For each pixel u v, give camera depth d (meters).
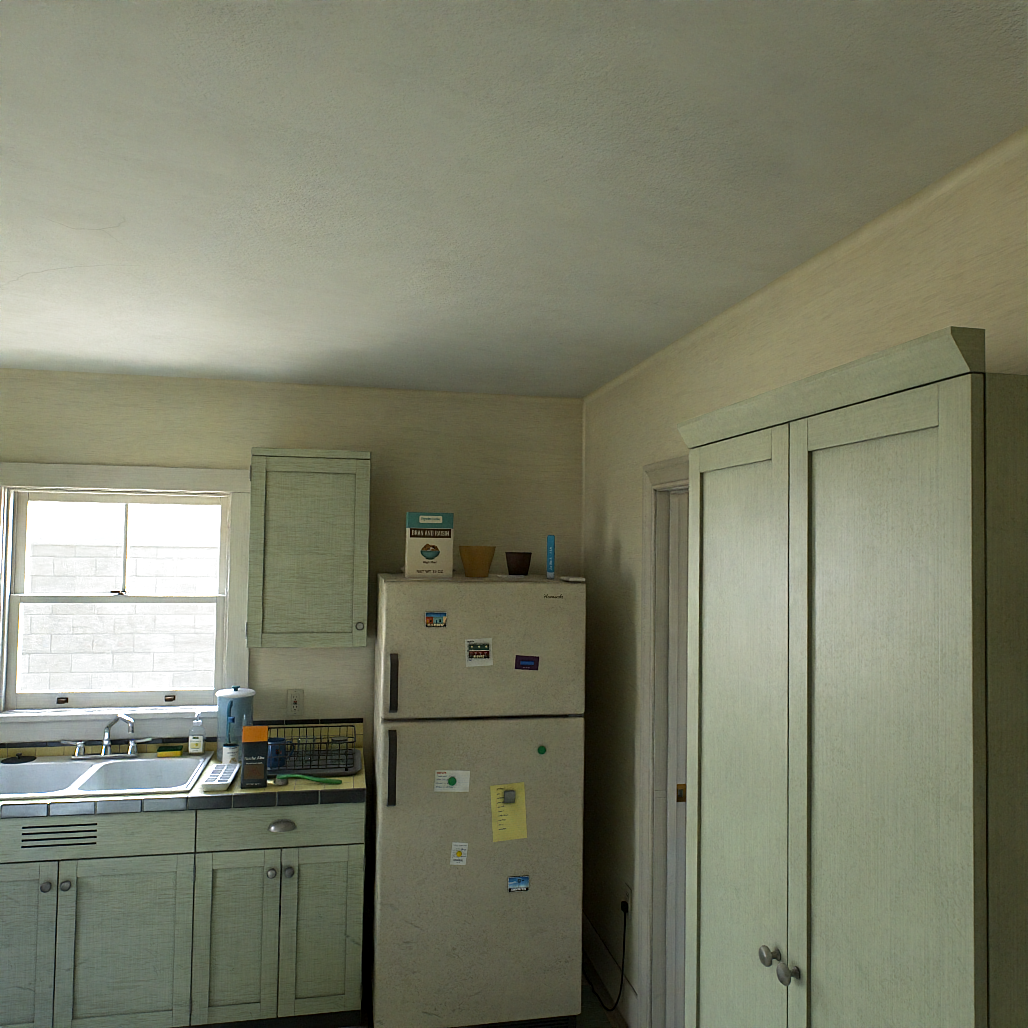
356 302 2.398
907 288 1.663
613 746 3.400
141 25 1.120
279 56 1.186
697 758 1.777
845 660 1.274
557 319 2.545
